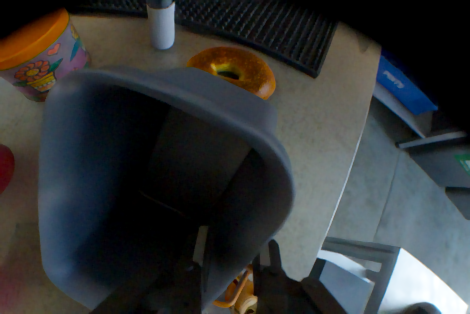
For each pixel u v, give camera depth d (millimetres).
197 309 120
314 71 265
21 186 309
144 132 215
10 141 290
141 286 139
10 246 329
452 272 1299
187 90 103
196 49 267
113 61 268
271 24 243
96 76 93
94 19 238
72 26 174
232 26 245
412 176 1142
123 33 252
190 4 233
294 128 304
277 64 275
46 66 198
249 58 249
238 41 260
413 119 821
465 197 999
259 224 138
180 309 121
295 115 298
